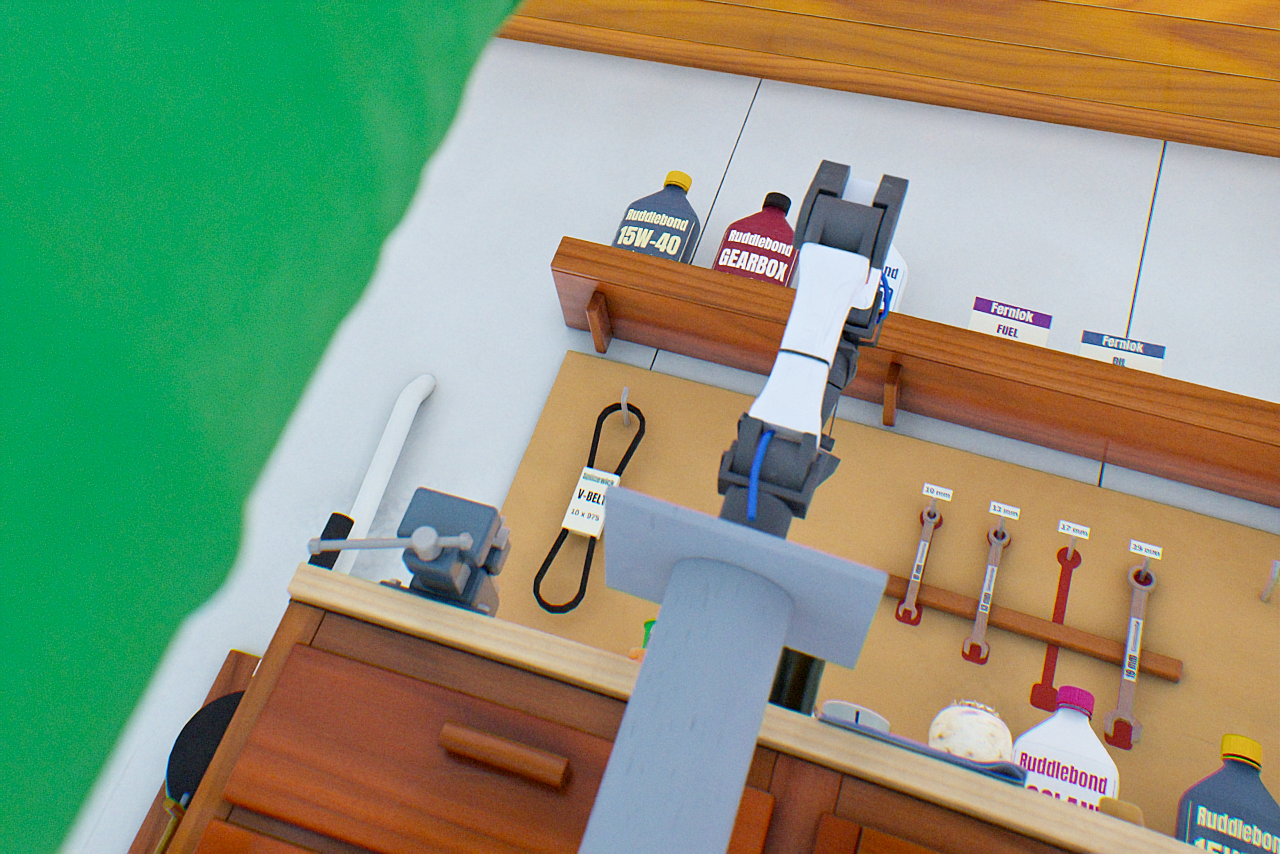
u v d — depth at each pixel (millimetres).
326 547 1697
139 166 448
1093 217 2543
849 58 2663
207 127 469
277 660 1722
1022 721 2093
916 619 2178
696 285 2317
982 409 2288
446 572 1698
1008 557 2217
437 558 1701
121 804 2158
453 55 621
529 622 2225
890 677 2138
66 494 436
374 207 577
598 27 2782
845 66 2682
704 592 1428
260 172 494
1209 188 2556
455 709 1653
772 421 1561
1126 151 2611
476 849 1575
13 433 416
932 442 2341
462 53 627
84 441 439
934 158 2637
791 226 2584
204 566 530
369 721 1655
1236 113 2519
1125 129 2621
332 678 1684
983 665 2137
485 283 2574
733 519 1490
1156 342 2405
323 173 529
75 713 466
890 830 1570
